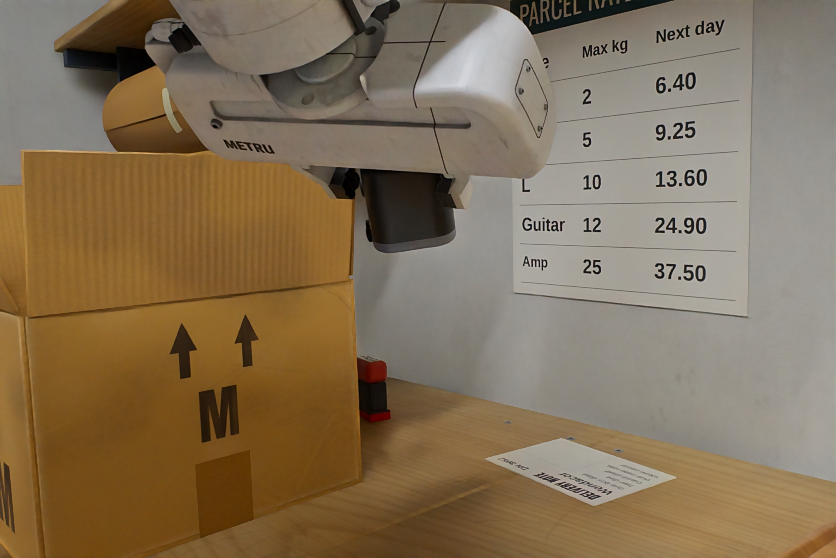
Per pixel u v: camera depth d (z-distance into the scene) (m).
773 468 0.681
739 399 0.724
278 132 0.385
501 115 0.310
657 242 0.775
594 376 0.854
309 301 0.639
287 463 0.630
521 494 0.643
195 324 0.568
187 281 0.559
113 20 1.166
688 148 0.740
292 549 0.553
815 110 0.648
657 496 0.627
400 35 0.327
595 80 0.817
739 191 0.704
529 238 0.909
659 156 0.765
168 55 0.377
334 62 0.341
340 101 0.331
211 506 0.583
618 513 0.596
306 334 0.638
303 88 0.343
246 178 0.577
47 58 1.374
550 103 0.346
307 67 0.346
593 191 0.831
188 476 0.569
